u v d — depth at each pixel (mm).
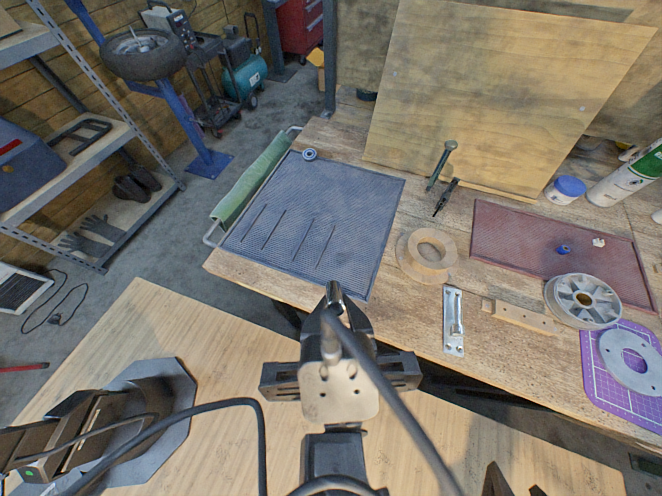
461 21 452
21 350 1198
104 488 395
